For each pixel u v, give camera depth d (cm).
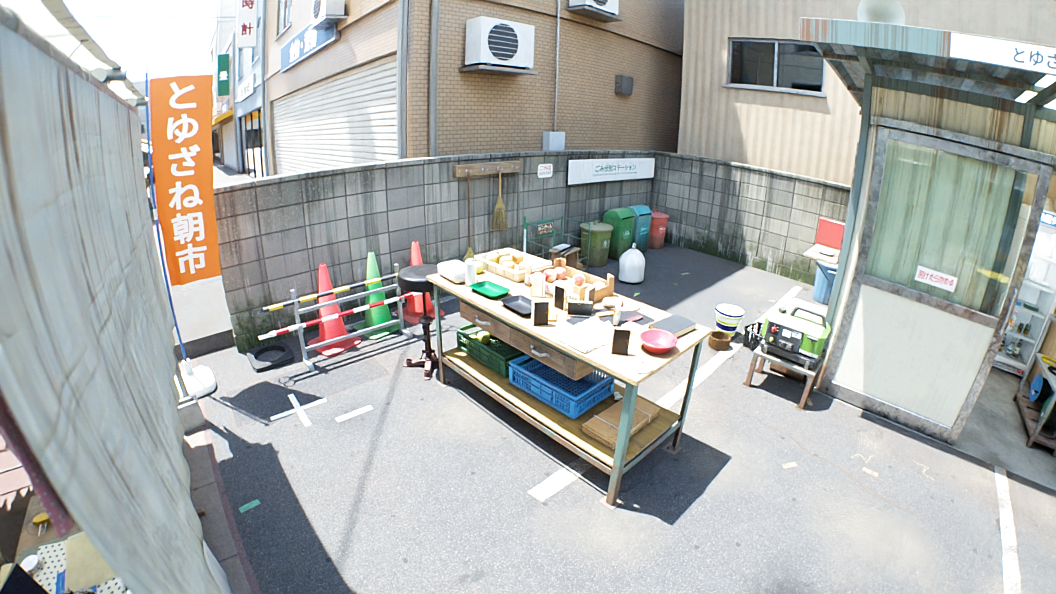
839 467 220.8
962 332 208.8
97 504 36.8
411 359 330.7
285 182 320.6
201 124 233.8
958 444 219.9
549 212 543.2
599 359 191.3
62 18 44.4
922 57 180.1
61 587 61.5
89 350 53.1
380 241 399.5
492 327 248.5
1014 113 156.9
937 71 186.5
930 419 232.3
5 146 31.1
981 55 134.6
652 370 183.2
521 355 278.8
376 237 395.3
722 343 360.0
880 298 251.6
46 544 70.4
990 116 169.1
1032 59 115.7
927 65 190.2
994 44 127.7
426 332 314.1
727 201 596.6
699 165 614.2
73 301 49.7
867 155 240.1
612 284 257.4
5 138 30.9
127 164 129.0
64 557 69.5
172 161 225.3
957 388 215.0
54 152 49.1
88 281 63.3
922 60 185.1
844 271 271.7
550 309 239.3
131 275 108.8
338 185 354.2
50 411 32.4
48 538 73.2
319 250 359.2
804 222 519.2
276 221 324.2
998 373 300.5
